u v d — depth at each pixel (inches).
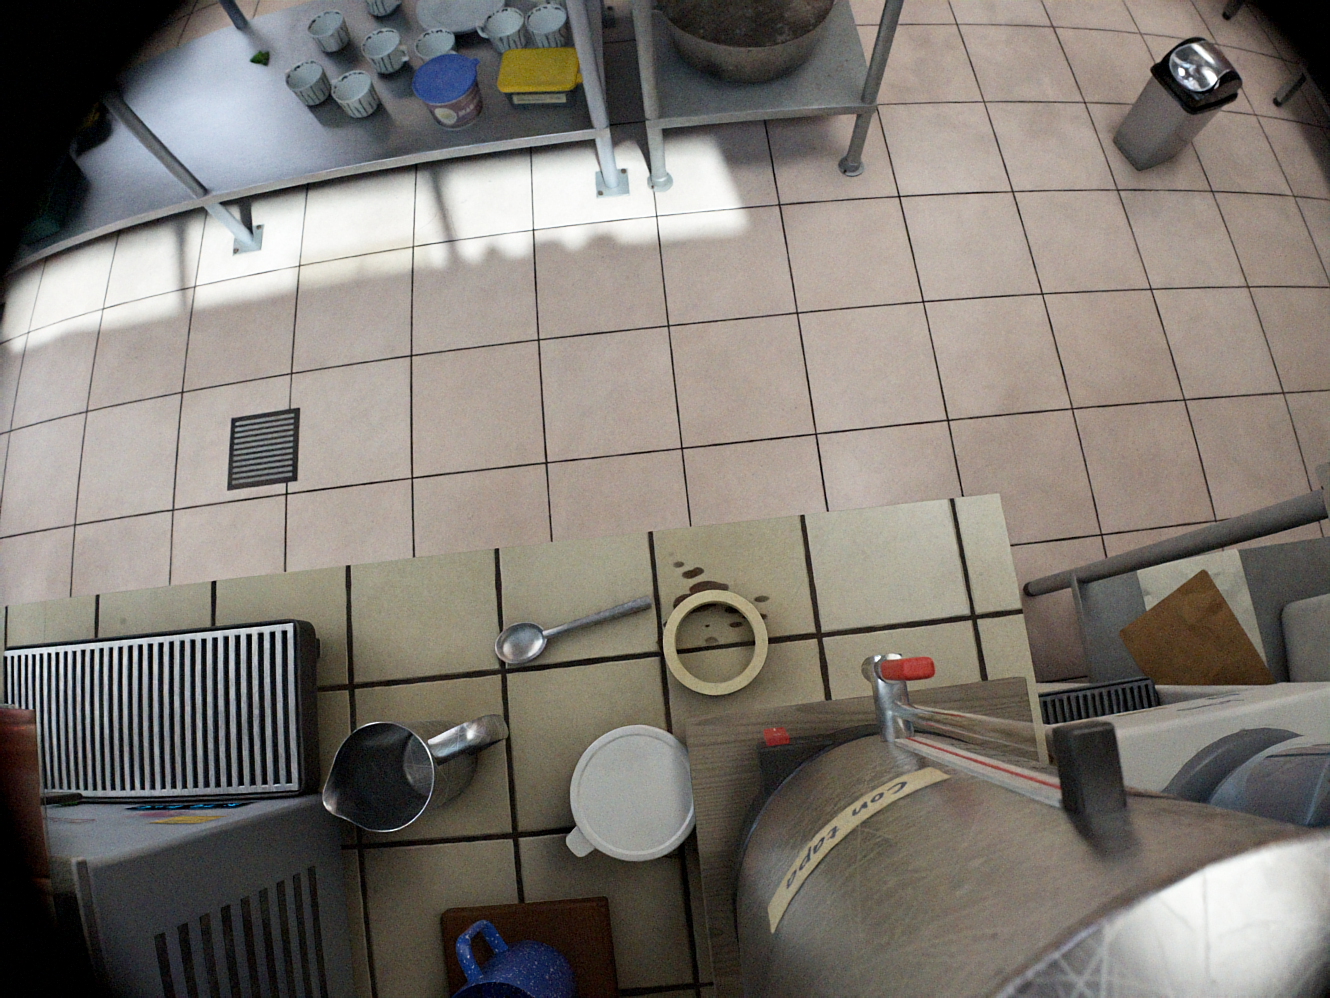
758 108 59.81
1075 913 5.19
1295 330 66.45
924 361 65.04
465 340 65.24
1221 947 4.45
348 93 60.01
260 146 60.20
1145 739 22.49
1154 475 62.96
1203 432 63.91
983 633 24.69
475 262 66.96
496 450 63.02
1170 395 64.64
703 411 63.90
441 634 24.57
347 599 24.80
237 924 16.25
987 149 70.20
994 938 5.54
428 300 66.11
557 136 60.36
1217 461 63.32
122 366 64.85
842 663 24.45
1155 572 51.43
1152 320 66.28
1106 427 63.88
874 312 66.04
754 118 60.59
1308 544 52.04
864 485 62.55
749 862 15.46
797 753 17.48
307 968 18.81
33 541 61.03
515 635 24.46
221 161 59.94
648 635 24.61
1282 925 4.46
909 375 64.74
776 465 62.89
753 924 12.17
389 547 61.15
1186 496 62.58
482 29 62.90
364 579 24.95
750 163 69.43
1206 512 62.28
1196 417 64.21
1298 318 66.76
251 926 16.74
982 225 68.19
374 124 60.50
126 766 21.41
